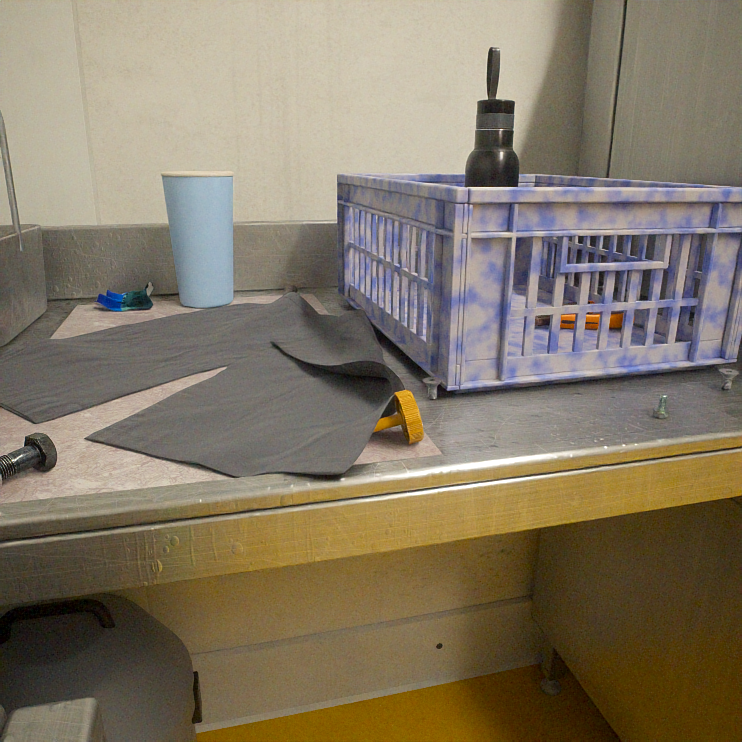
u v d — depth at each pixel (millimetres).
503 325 520
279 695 1263
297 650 1239
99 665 814
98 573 344
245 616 1204
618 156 935
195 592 1160
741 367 616
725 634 790
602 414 499
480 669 1378
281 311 742
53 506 334
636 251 914
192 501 346
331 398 513
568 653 1180
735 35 709
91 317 771
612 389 553
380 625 1286
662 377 585
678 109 808
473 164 767
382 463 386
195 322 741
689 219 543
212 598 1173
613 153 946
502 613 1348
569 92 1045
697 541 830
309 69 932
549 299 847
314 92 944
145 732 812
